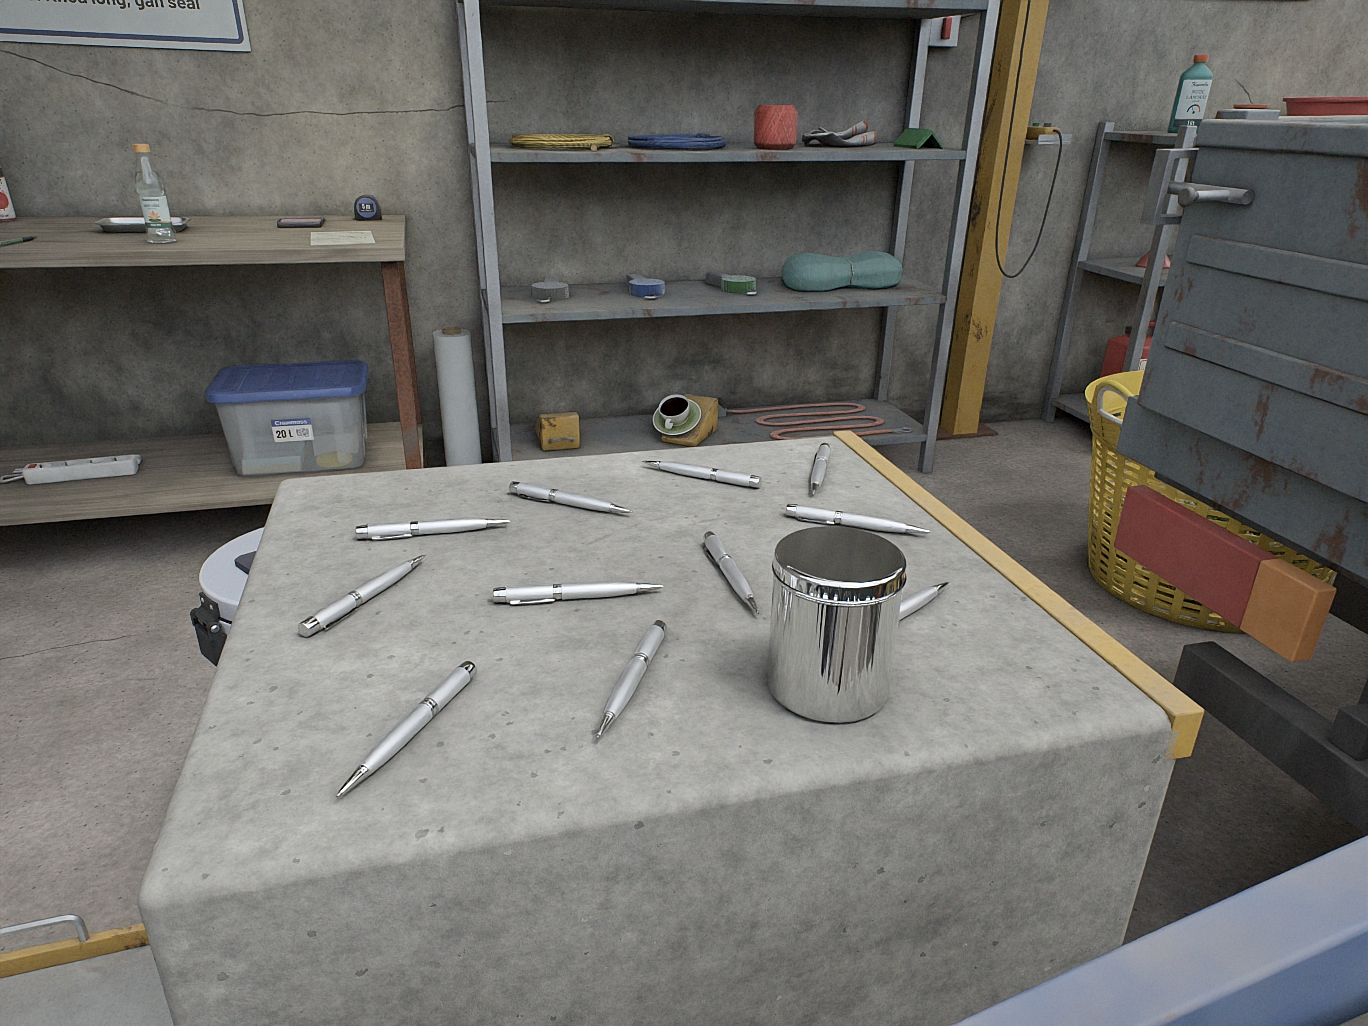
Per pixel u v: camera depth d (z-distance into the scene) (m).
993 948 0.731
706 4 2.473
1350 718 1.105
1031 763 0.654
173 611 2.273
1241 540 1.203
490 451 3.175
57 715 1.902
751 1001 0.684
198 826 0.562
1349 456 1.014
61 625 2.211
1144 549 1.342
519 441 2.985
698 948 0.646
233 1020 0.567
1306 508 1.107
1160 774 0.694
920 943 0.706
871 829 0.641
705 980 0.662
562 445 2.913
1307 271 1.036
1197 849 1.610
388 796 0.586
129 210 2.621
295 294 2.815
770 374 3.320
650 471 1.085
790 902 0.651
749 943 0.658
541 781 0.600
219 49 2.515
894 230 3.188
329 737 0.638
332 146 2.678
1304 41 3.311
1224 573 1.208
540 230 2.916
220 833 0.557
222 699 0.676
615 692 0.666
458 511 0.976
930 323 3.397
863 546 0.657
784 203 3.076
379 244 2.277
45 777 1.736
